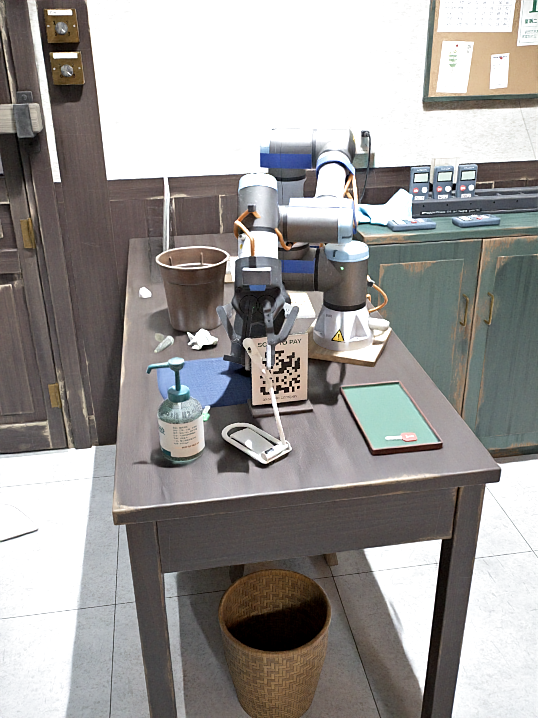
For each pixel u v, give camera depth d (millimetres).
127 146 2160
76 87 2064
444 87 2224
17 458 2527
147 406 1289
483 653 1735
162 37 2046
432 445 1147
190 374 1400
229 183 2258
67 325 2361
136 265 2017
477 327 2188
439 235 2035
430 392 1323
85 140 2131
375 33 2135
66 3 1968
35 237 2232
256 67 2122
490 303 2159
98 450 2567
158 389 1347
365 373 1396
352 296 1423
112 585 1958
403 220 2075
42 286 2304
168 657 1180
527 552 2056
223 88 2133
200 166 2221
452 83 2223
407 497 1122
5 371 2410
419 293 2103
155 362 1452
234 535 1099
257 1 2046
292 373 1250
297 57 2129
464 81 2226
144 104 2116
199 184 2245
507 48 2204
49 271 2273
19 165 2125
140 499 1042
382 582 1955
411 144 2299
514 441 2405
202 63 2093
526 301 2174
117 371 2475
